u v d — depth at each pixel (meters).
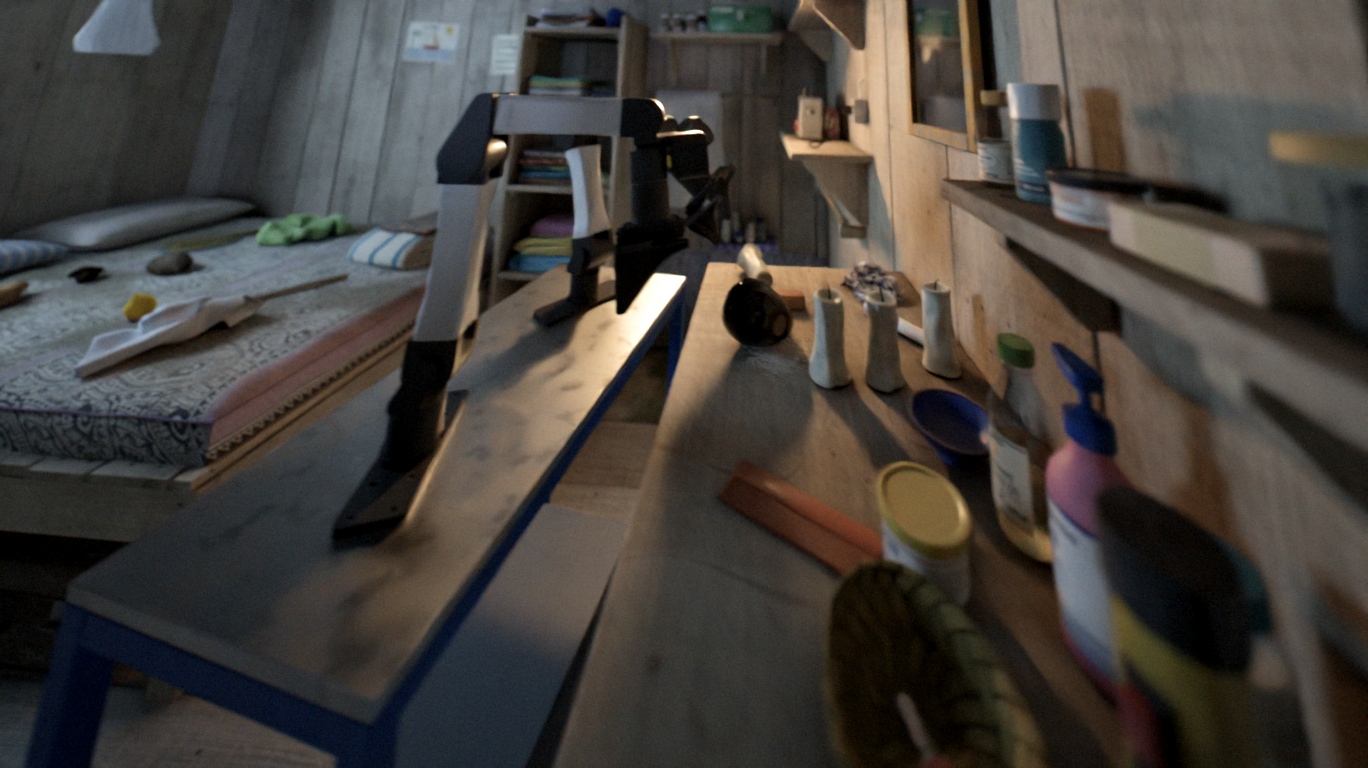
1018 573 0.366
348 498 0.479
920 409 0.522
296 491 0.486
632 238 0.587
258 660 0.346
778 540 0.388
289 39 2.417
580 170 0.963
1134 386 0.381
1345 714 0.242
